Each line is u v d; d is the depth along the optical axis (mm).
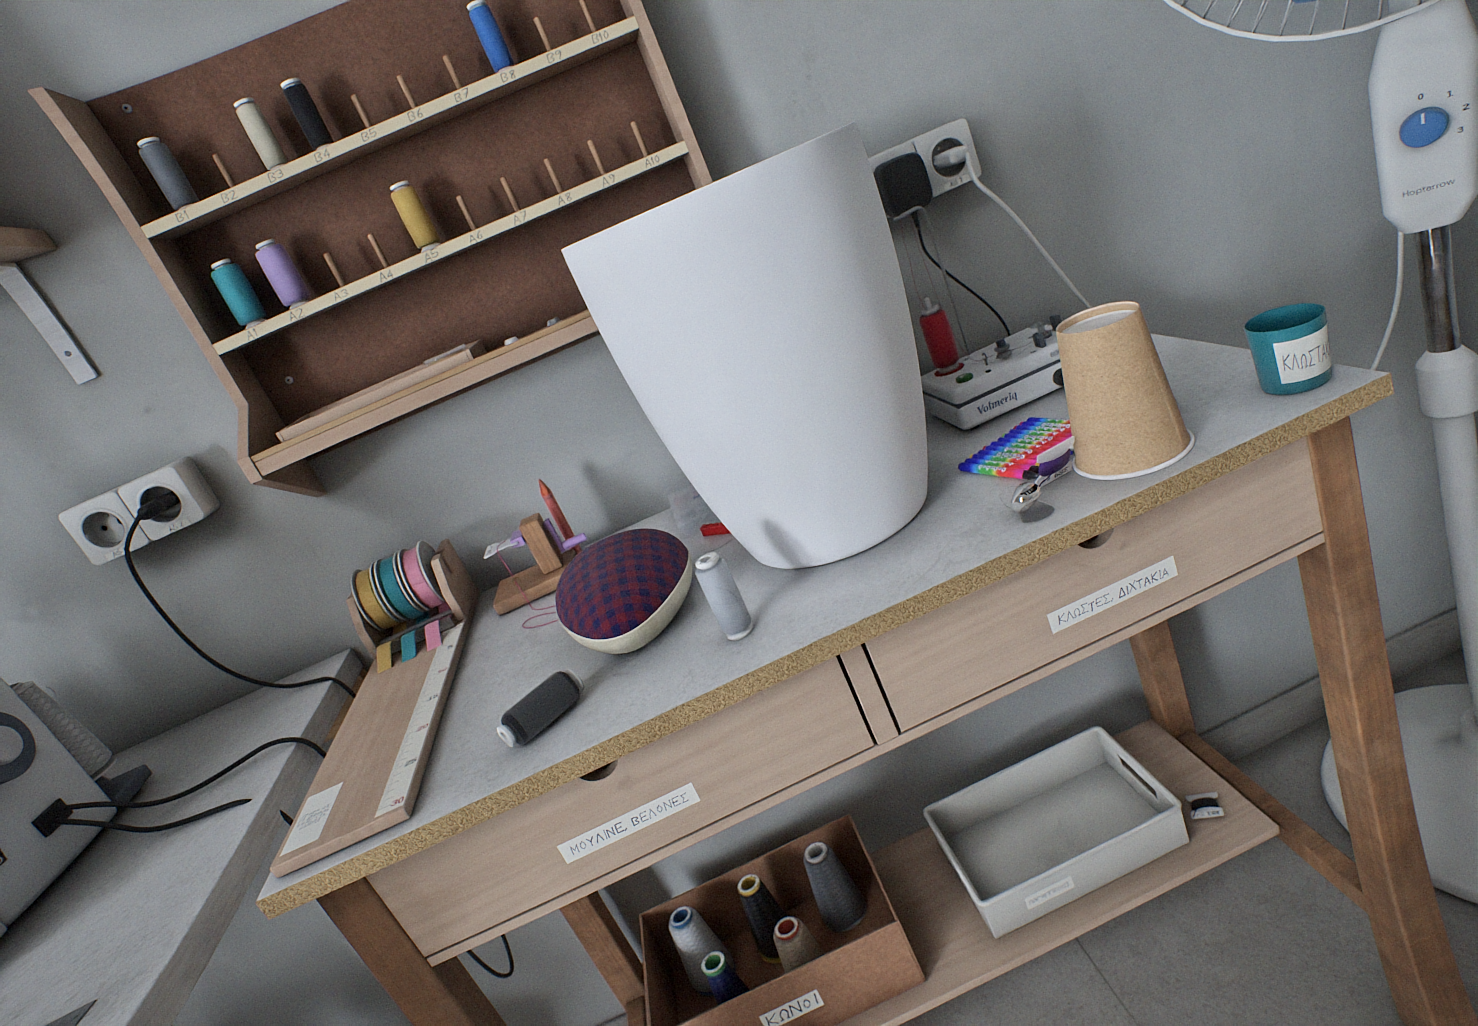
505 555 1012
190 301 830
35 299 848
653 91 897
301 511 956
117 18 804
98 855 755
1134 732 1195
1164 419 637
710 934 1068
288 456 820
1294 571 1229
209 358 840
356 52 838
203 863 665
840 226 603
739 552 809
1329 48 1024
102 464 904
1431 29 774
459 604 905
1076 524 621
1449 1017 875
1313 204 1077
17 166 822
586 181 909
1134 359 624
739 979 988
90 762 811
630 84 891
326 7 829
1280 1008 969
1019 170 997
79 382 875
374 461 955
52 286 852
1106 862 988
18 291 844
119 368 882
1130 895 974
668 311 603
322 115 848
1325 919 1035
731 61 909
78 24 801
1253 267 1085
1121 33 975
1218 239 1066
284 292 847
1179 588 680
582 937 1089
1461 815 1052
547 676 729
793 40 915
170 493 885
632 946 1198
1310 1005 962
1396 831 800
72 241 844
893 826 1223
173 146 832
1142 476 642
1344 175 1073
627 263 598
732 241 576
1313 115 1044
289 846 612
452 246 852
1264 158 1048
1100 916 965
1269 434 630
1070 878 984
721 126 925
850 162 613
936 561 646
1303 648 1271
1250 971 1014
